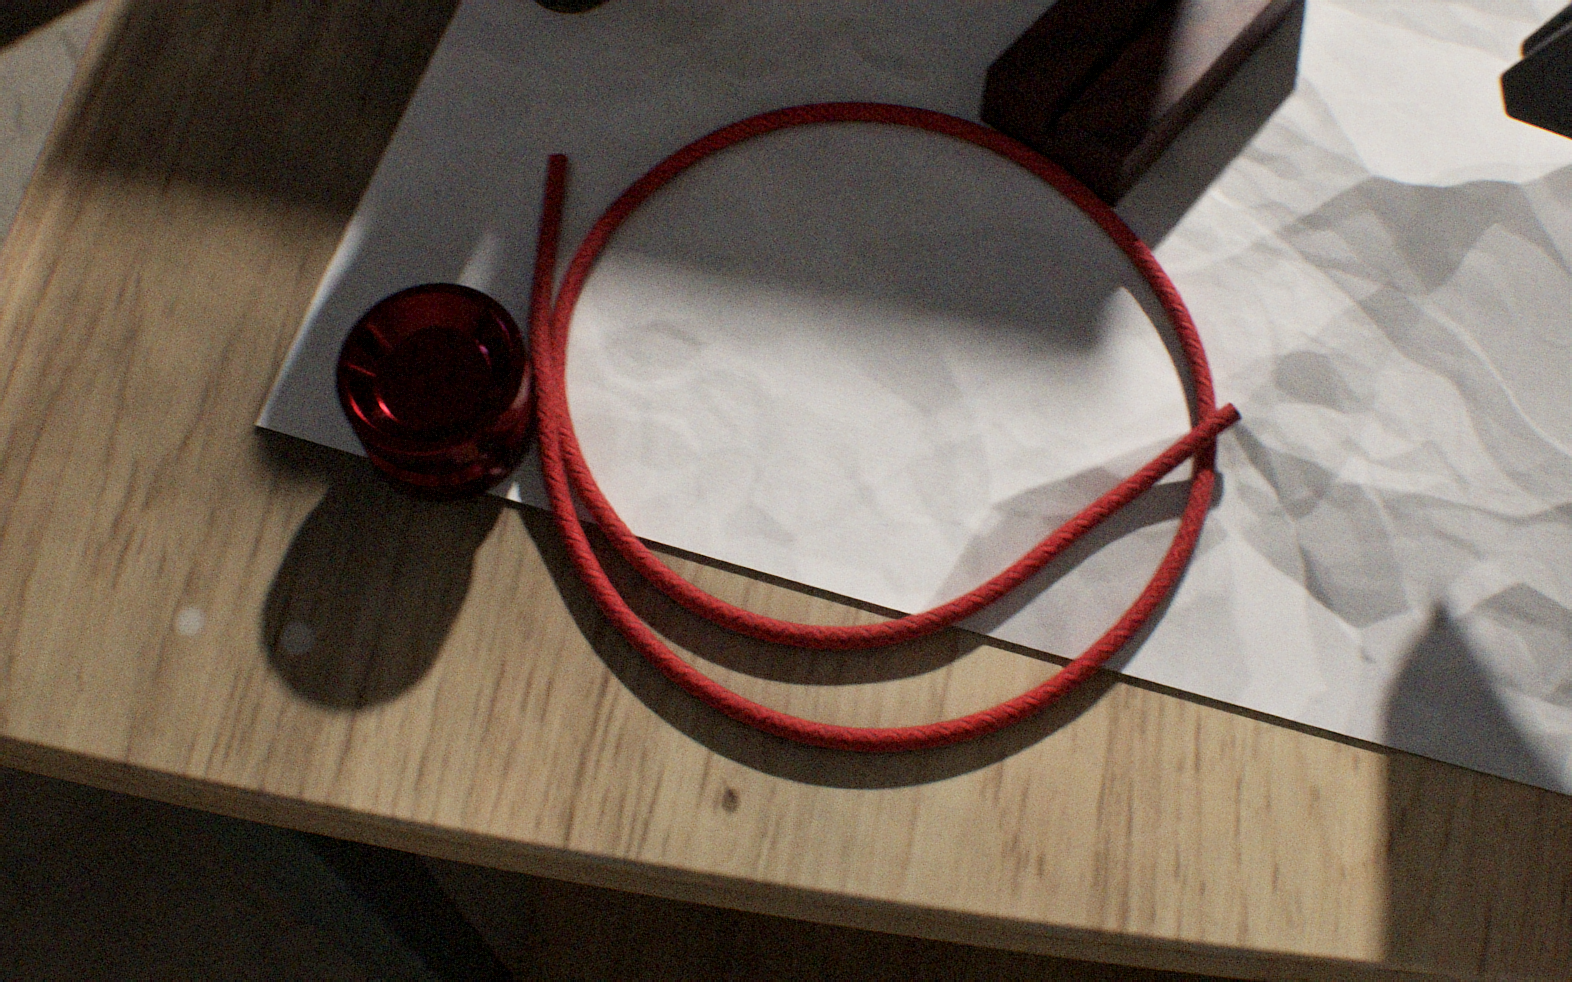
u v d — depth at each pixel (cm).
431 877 81.1
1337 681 43.1
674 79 50.0
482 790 42.1
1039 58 47.6
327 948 119.6
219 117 49.7
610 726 42.8
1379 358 46.6
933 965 101.8
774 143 49.1
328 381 46.2
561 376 45.8
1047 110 47.0
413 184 48.6
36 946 119.0
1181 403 46.1
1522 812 41.9
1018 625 43.7
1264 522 44.8
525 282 47.4
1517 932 40.7
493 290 47.3
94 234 48.2
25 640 43.5
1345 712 42.8
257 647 43.5
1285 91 50.0
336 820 42.4
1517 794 42.1
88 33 150.5
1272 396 46.2
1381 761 42.4
